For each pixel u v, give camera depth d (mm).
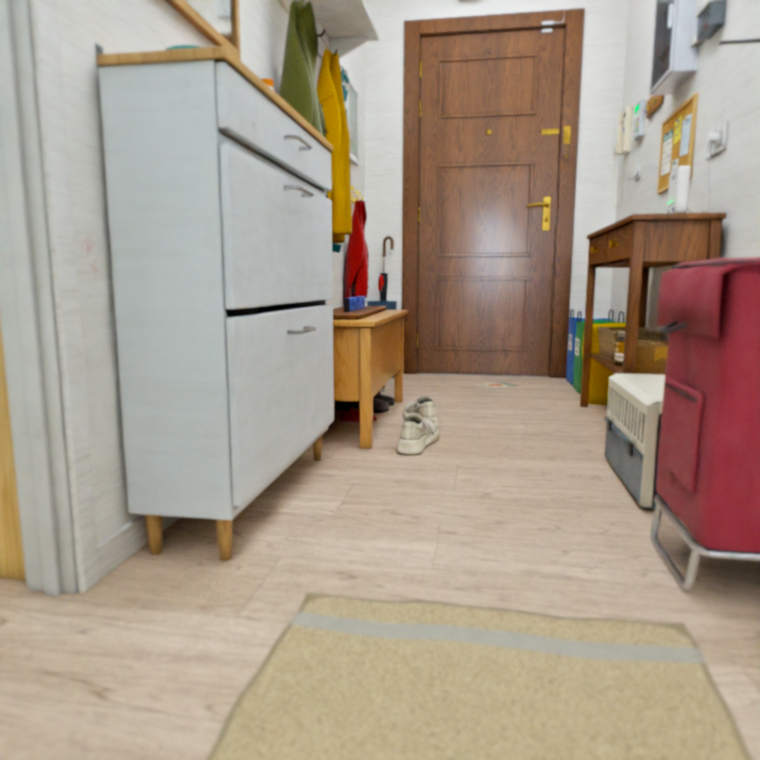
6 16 975
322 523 1481
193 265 1169
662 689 864
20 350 1080
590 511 1562
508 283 3740
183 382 1211
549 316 3730
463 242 3746
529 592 1152
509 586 1175
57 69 1034
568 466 1945
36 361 1064
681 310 1188
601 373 2921
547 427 2472
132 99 1138
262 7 1993
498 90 3577
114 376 1243
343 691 863
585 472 1884
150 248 1178
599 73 3468
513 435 2341
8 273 1060
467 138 3648
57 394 1081
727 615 1073
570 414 2718
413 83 3629
